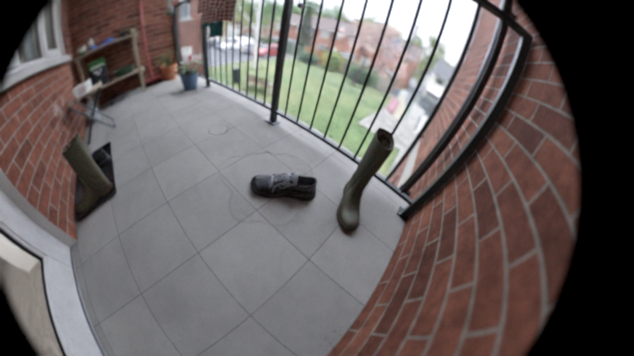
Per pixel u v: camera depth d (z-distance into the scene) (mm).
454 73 318
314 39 630
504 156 202
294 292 525
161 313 390
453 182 482
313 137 1125
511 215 131
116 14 652
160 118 1110
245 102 1363
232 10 443
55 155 402
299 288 536
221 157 895
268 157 938
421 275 348
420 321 216
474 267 177
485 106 366
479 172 318
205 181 779
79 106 835
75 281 305
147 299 406
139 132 977
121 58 1153
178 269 509
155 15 1061
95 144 850
